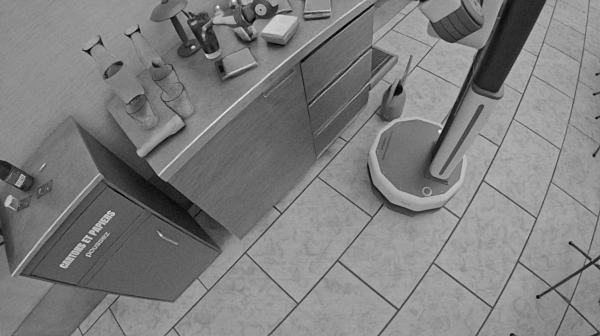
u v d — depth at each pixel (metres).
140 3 0.822
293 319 1.299
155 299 1.239
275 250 1.485
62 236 0.668
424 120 1.417
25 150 0.773
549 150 1.430
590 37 1.822
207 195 0.984
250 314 1.343
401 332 1.176
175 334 1.342
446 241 1.336
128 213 0.833
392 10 2.316
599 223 1.149
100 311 1.459
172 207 1.298
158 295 1.240
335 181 1.612
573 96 1.569
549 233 1.213
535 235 1.230
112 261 0.881
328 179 1.626
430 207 1.273
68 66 0.757
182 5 0.802
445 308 1.183
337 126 1.495
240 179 1.088
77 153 0.725
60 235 0.659
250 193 1.208
